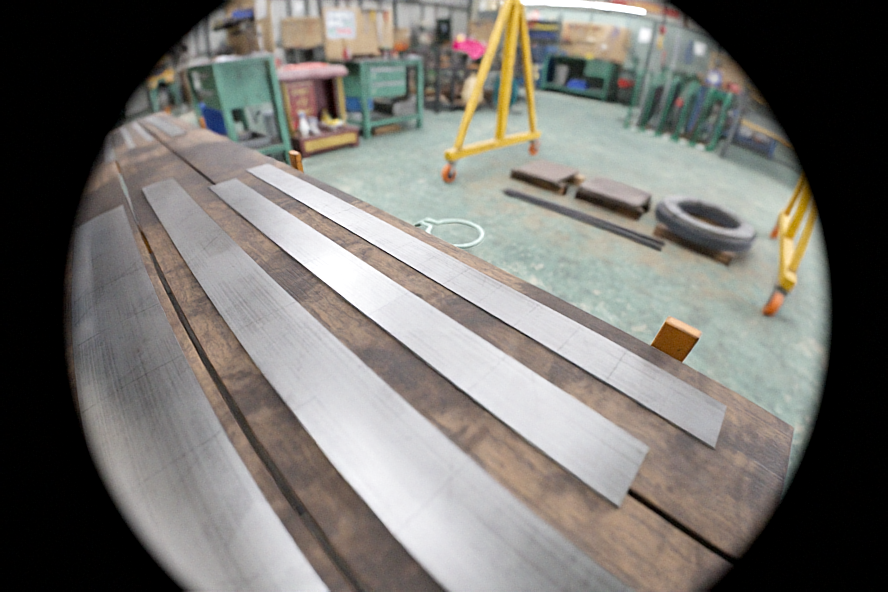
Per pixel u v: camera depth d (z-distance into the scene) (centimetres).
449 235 182.1
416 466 19.4
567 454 20.2
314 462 19.5
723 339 126.7
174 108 576.5
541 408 22.7
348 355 25.8
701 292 151.2
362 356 26.1
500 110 248.3
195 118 468.5
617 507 17.9
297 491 18.1
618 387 24.4
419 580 15.2
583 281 153.4
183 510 16.4
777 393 105.5
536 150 311.8
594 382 24.9
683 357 26.7
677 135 423.6
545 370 25.7
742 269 170.6
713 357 118.9
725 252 169.7
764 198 277.5
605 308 138.9
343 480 18.8
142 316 28.2
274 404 22.4
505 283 34.2
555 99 658.8
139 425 20.1
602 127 450.9
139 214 45.4
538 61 749.9
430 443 20.6
